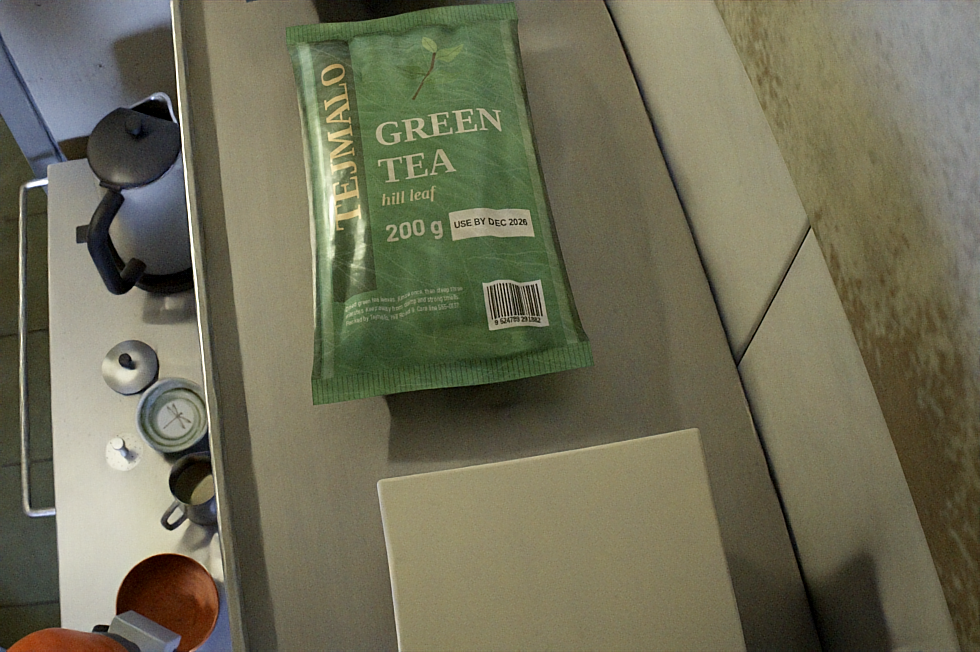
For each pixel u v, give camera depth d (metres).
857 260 0.337
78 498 1.294
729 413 0.455
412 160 0.490
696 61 0.471
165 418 1.335
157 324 1.421
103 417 1.353
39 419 2.270
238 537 0.451
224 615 1.194
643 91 0.562
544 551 0.330
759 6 0.388
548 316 0.458
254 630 0.427
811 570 0.405
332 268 0.475
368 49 0.538
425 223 0.472
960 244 0.269
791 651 0.392
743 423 0.452
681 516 0.330
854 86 0.322
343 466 0.464
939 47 0.266
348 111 0.513
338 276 0.473
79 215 1.531
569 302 0.463
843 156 0.337
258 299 0.516
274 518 0.454
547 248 0.471
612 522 0.332
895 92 0.295
